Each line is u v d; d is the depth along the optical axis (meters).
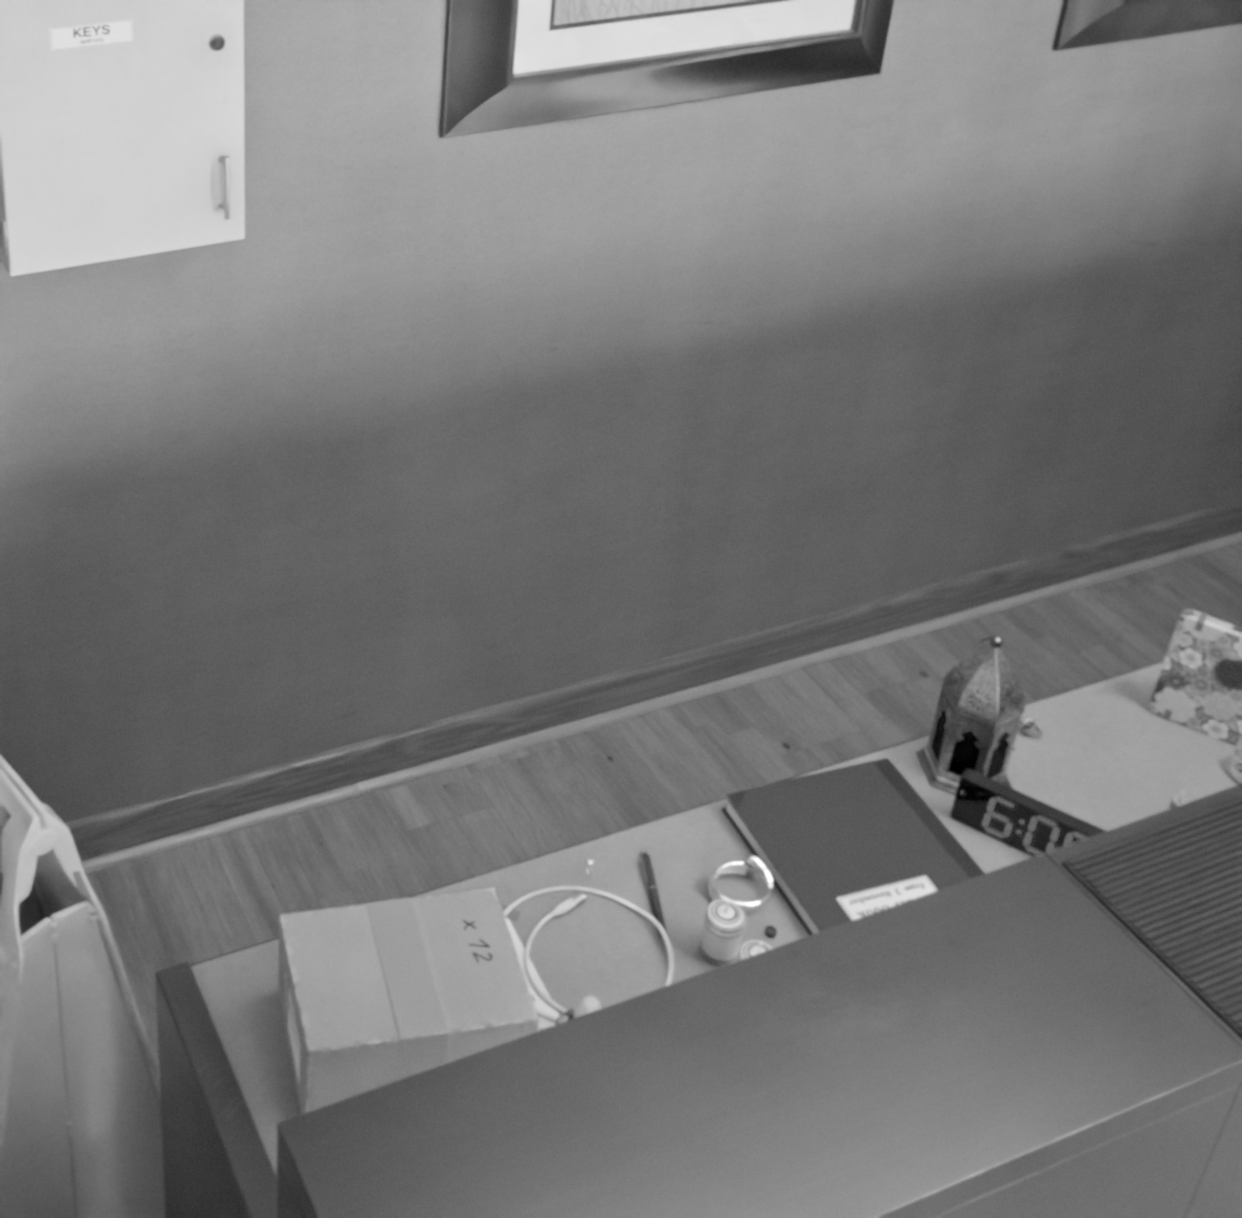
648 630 3.283
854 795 1.937
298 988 1.587
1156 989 1.469
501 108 2.576
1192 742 2.058
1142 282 3.376
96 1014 1.970
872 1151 1.328
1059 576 3.695
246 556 2.813
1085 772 2.010
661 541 3.182
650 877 1.843
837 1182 1.305
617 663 3.292
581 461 3.008
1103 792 1.981
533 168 2.677
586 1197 1.290
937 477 3.408
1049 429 3.475
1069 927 1.527
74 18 2.168
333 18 2.422
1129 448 3.609
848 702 3.381
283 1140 1.331
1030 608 3.655
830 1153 1.326
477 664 3.143
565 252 2.779
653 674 3.323
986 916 1.536
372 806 3.111
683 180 2.805
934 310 3.181
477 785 3.162
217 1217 1.630
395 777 3.159
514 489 2.977
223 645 2.882
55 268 2.320
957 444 3.385
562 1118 1.349
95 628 2.760
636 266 2.851
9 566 2.639
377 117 2.525
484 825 3.074
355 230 2.602
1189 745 2.053
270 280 2.584
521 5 2.497
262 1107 1.599
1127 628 3.601
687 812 1.942
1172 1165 1.451
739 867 1.854
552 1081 1.378
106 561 2.707
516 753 3.238
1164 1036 1.427
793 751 3.256
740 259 2.934
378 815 3.091
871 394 3.220
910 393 3.261
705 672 3.381
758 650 3.414
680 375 3.005
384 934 1.643
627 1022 1.430
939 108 2.952
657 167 2.772
